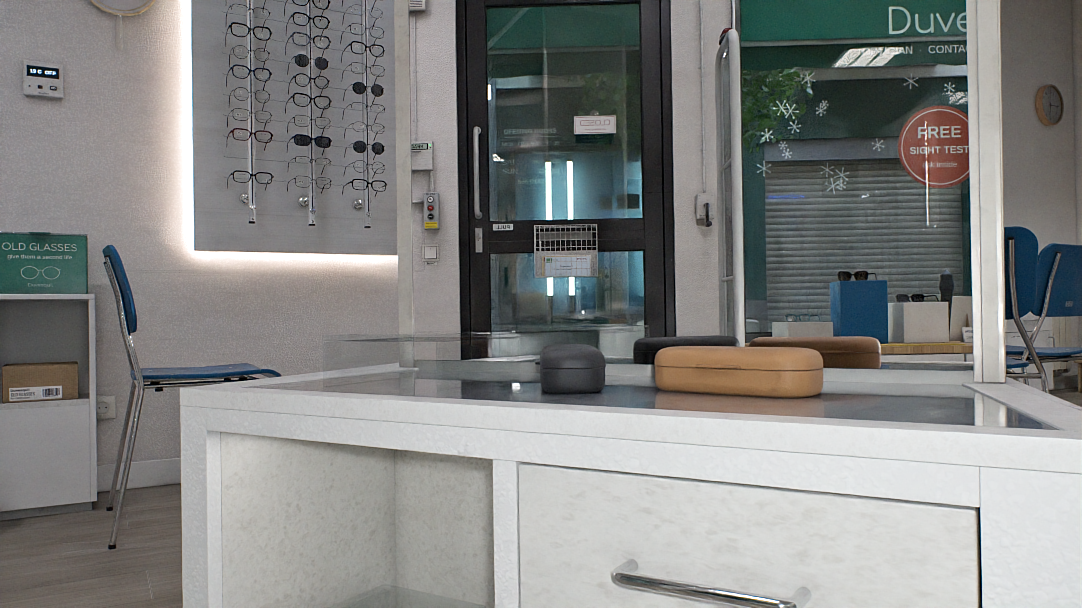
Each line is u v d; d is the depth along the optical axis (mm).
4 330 2699
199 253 3037
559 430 640
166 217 2982
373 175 3250
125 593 1781
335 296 3289
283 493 967
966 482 487
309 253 3151
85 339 2815
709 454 574
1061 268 2736
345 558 1051
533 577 653
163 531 2302
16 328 2716
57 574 1923
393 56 3333
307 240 3148
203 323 3040
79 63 2851
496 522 673
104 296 2879
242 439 919
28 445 2488
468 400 722
